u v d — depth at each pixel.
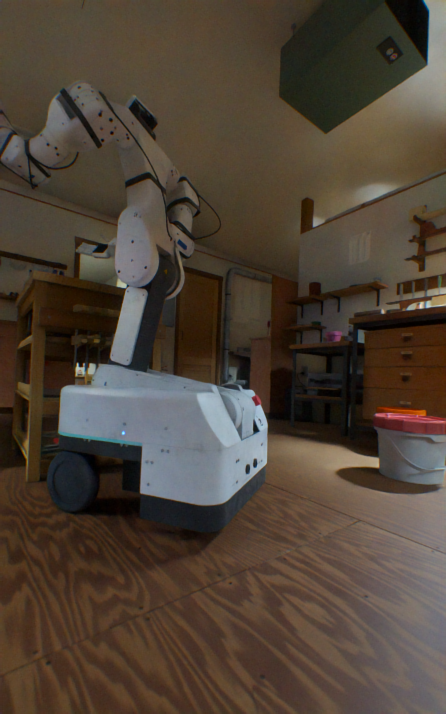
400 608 0.605
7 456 1.580
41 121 2.691
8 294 3.579
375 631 0.547
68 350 1.306
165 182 1.207
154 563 0.722
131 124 1.042
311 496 1.181
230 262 5.441
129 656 0.481
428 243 2.639
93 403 0.917
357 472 1.522
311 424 3.185
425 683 0.454
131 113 1.044
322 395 2.762
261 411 1.224
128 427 0.868
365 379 2.348
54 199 3.839
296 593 0.637
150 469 0.837
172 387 1.006
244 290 5.630
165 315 4.613
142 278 1.045
